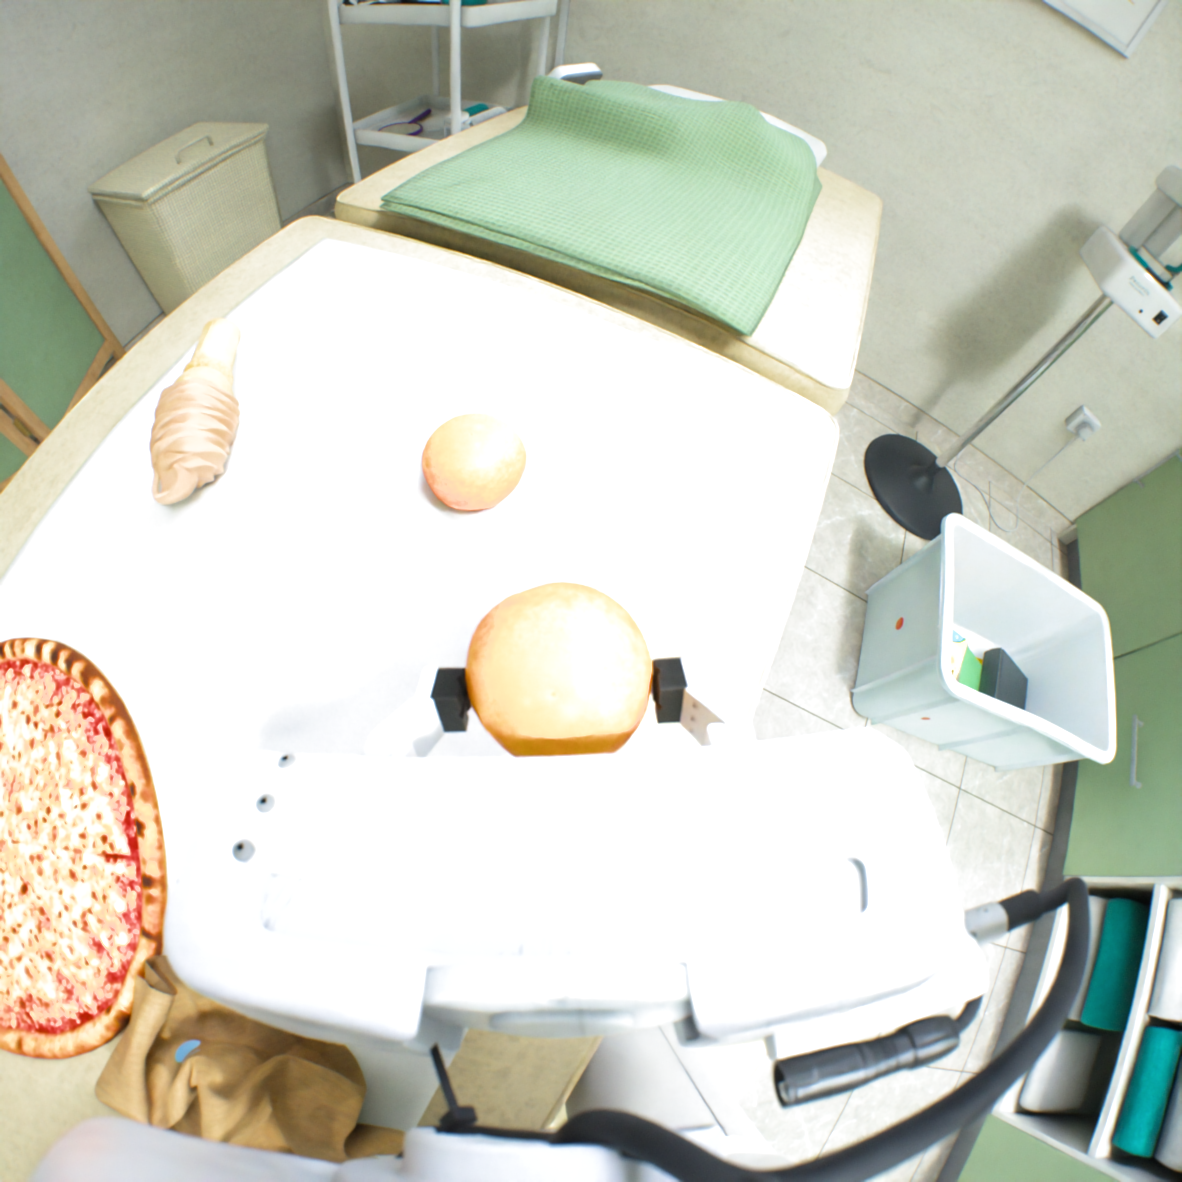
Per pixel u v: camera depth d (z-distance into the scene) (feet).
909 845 0.328
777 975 0.263
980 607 3.503
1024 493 4.526
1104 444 3.513
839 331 1.585
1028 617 3.306
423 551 1.035
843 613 3.735
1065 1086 1.797
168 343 1.193
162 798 0.750
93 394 1.088
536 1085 0.662
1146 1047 1.365
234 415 0.988
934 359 4.036
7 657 0.740
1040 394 3.617
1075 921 0.247
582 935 0.305
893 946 0.265
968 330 3.604
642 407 1.271
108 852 0.660
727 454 1.248
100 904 0.613
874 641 3.447
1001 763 3.230
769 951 0.279
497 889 0.327
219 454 0.950
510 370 1.265
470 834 0.364
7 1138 0.330
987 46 1.725
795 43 2.356
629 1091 0.701
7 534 0.879
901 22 1.887
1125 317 2.570
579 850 0.353
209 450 0.917
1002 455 4.382
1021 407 3.845
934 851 0.321
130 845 0.681
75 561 0.890
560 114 1.768
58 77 1.553
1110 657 2.702
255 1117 0.446
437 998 0.249
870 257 1.954
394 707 0.904
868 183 3.053
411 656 0.946
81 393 2.919
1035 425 3.886
